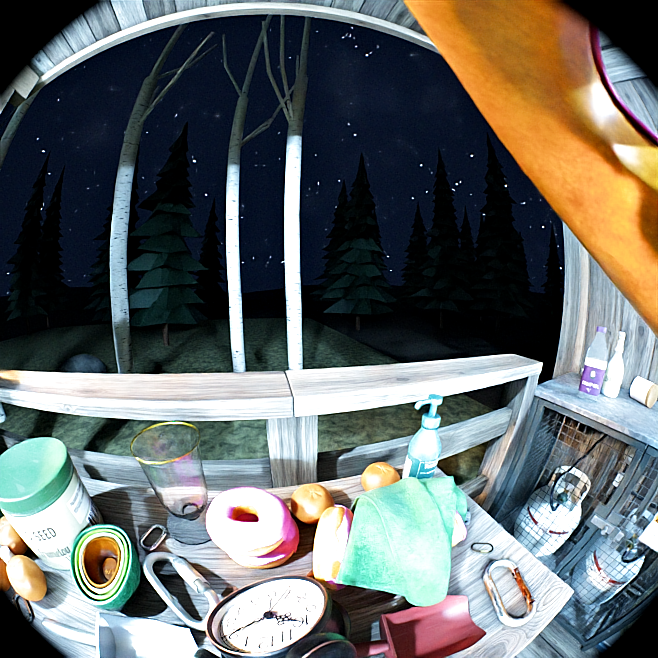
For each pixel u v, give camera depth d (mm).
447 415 2206
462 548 213
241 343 3068
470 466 1399
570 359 787
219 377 414
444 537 169
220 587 158
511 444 640
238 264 2926
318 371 480
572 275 745
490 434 619
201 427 1829
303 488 296
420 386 419
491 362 570
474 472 1328
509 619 83
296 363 2479
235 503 233
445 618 117
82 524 127
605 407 408
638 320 430
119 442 1350
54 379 277
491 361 581
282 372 464
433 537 169
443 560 150
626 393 455
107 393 281
